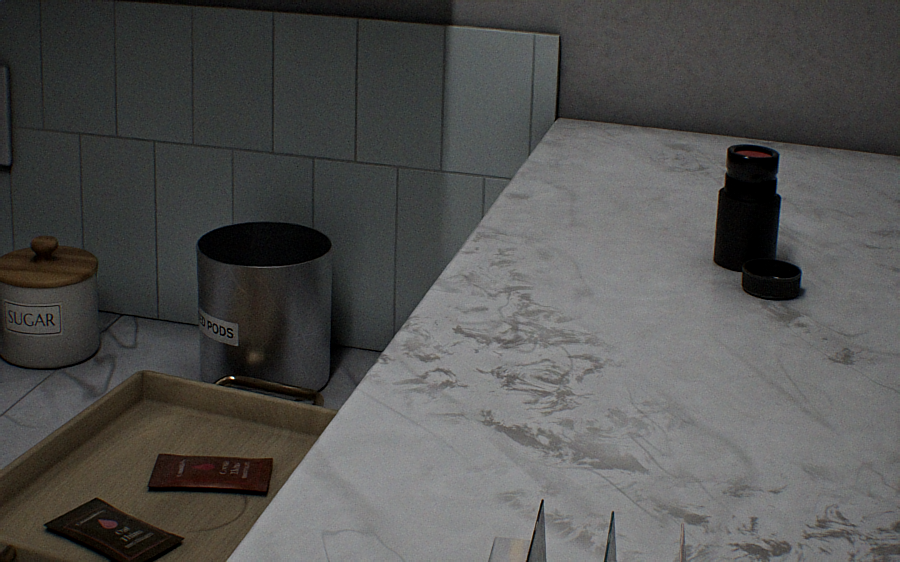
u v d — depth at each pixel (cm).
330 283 122.3
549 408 70.3
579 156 111.4
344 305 131.4
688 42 118.7
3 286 123.9
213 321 119.8
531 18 121.4
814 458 66.1
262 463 108.4
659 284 86.4
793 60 116.9
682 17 118.3
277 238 127.8
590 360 75.8
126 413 115.9
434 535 58.9
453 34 122.4
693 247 92.9
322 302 121.1
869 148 117.1
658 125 121.1
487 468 64.4
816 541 59.2
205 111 129.8
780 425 69.3
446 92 123.9
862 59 115.4
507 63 121.9
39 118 134.2
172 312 135.9
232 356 119.6
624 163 110.1
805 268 90.0
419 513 60.5
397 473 63.7
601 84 121.4
